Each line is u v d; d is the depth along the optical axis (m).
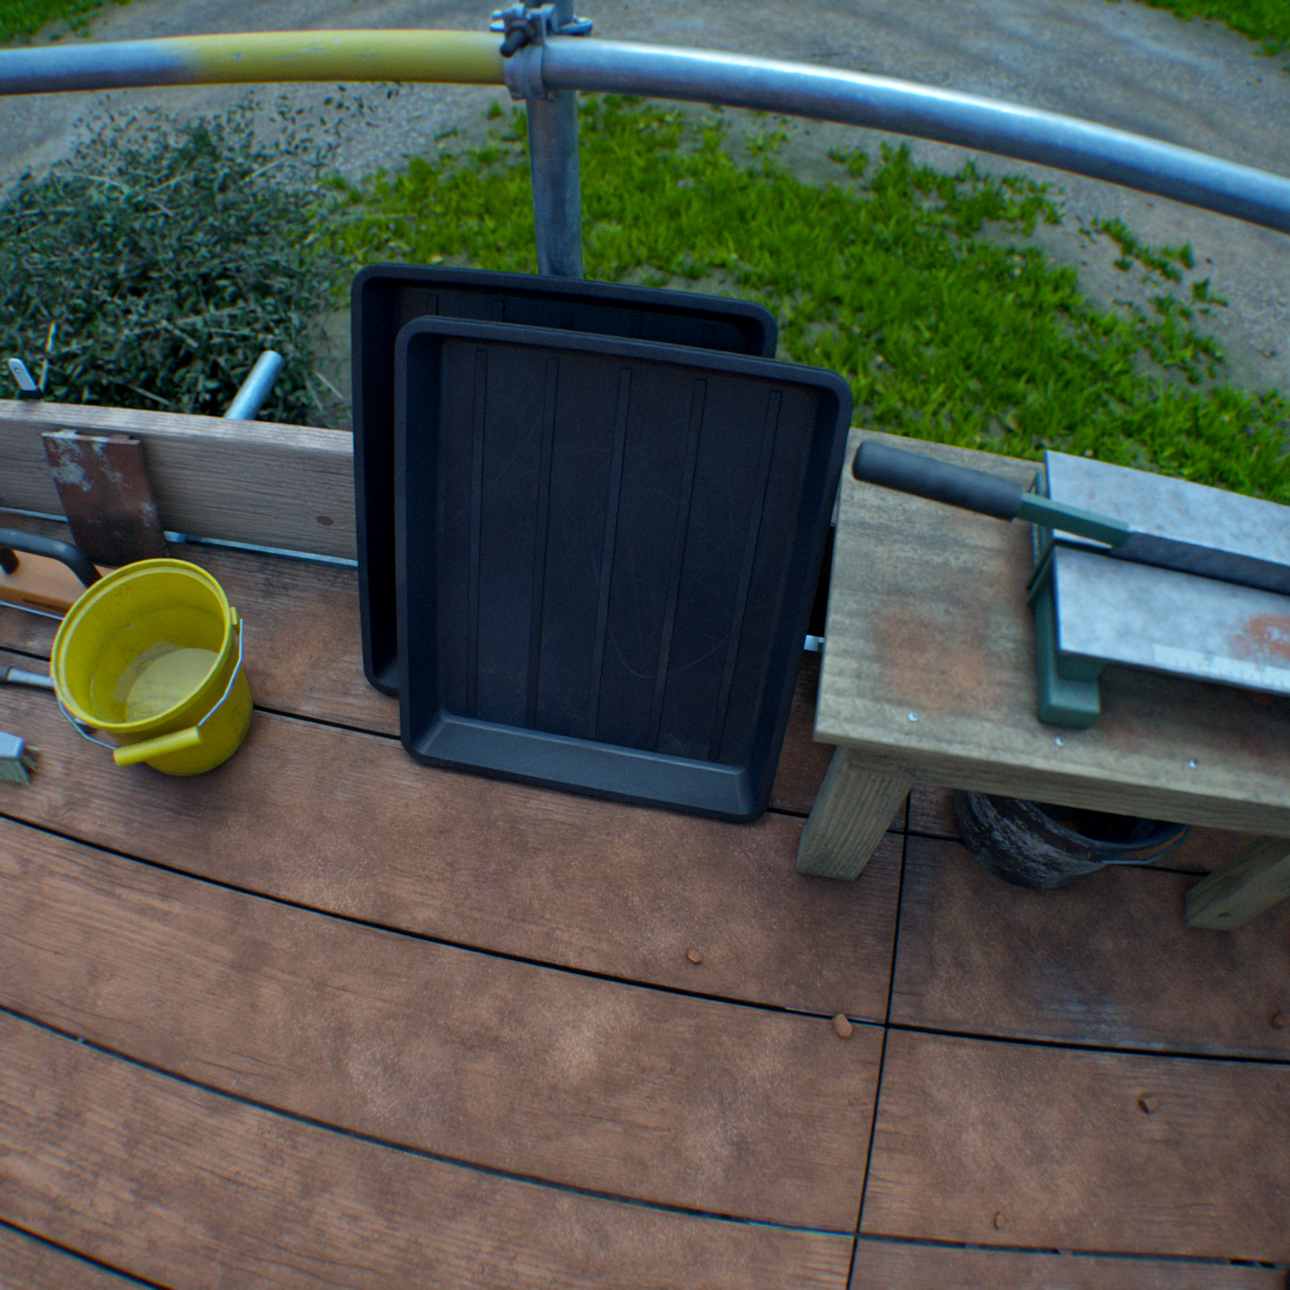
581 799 1.151
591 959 1.050
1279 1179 0.880
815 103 0.731
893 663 0.781
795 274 5.526
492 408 0.985
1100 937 1.049
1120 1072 0.963
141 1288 0.835
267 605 1.293
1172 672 0.691
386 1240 0.882
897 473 0.716
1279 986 1.000
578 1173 0.927
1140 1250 0.854
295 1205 0.896
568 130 0.866
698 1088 0.974
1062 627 0.709
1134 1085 0.954
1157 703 0.758
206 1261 0.857
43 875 1.079
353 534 1.286
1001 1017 1.006
